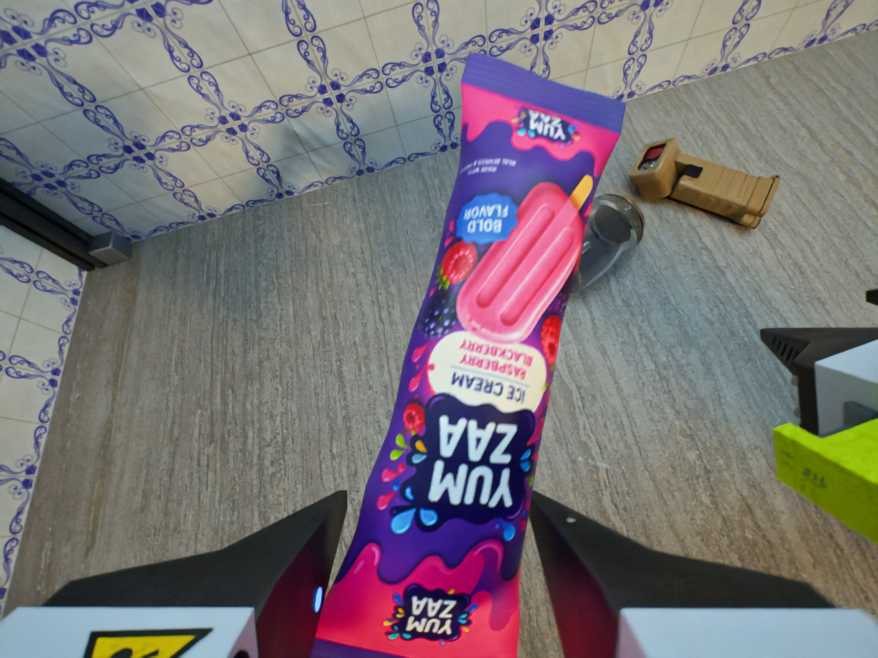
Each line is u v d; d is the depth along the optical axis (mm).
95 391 413
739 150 393
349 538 310
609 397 319
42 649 54
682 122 420
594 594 70
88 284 481
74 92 337
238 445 359
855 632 56
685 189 358
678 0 361
